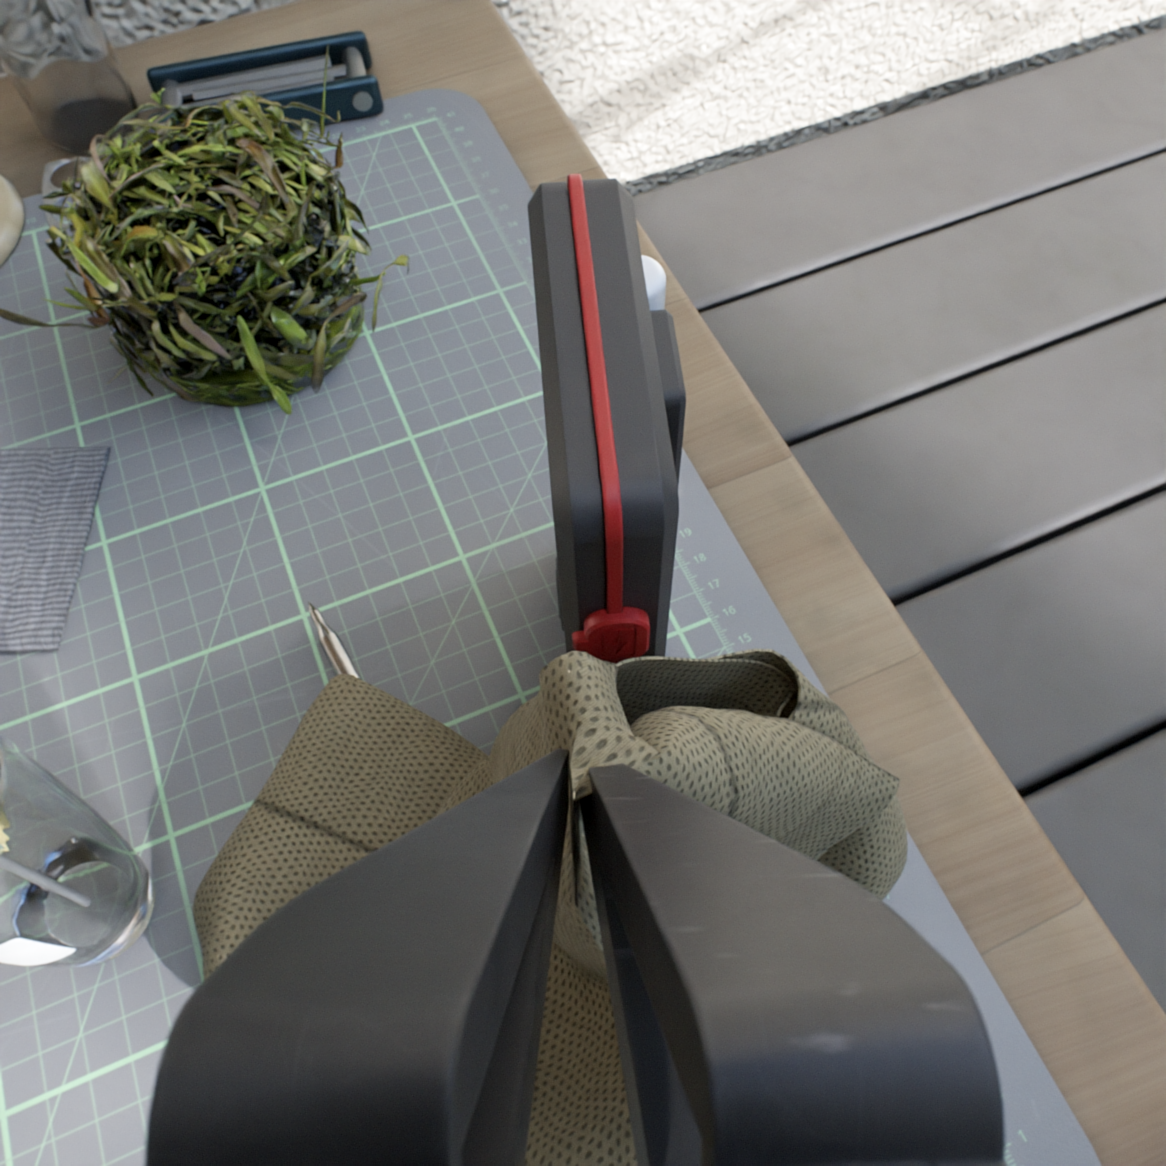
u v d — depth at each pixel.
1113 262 0.610
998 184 0.643
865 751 0.229
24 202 0.393
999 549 0.515
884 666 0.299
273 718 0.289
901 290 0.599
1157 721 0.470
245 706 0.290
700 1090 0.069
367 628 0.302
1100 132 0.667
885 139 0.665
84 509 0.320
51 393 0.347
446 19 0.454
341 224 0.322
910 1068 0.067
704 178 0.647
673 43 0.597
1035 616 0.494
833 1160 0.066
